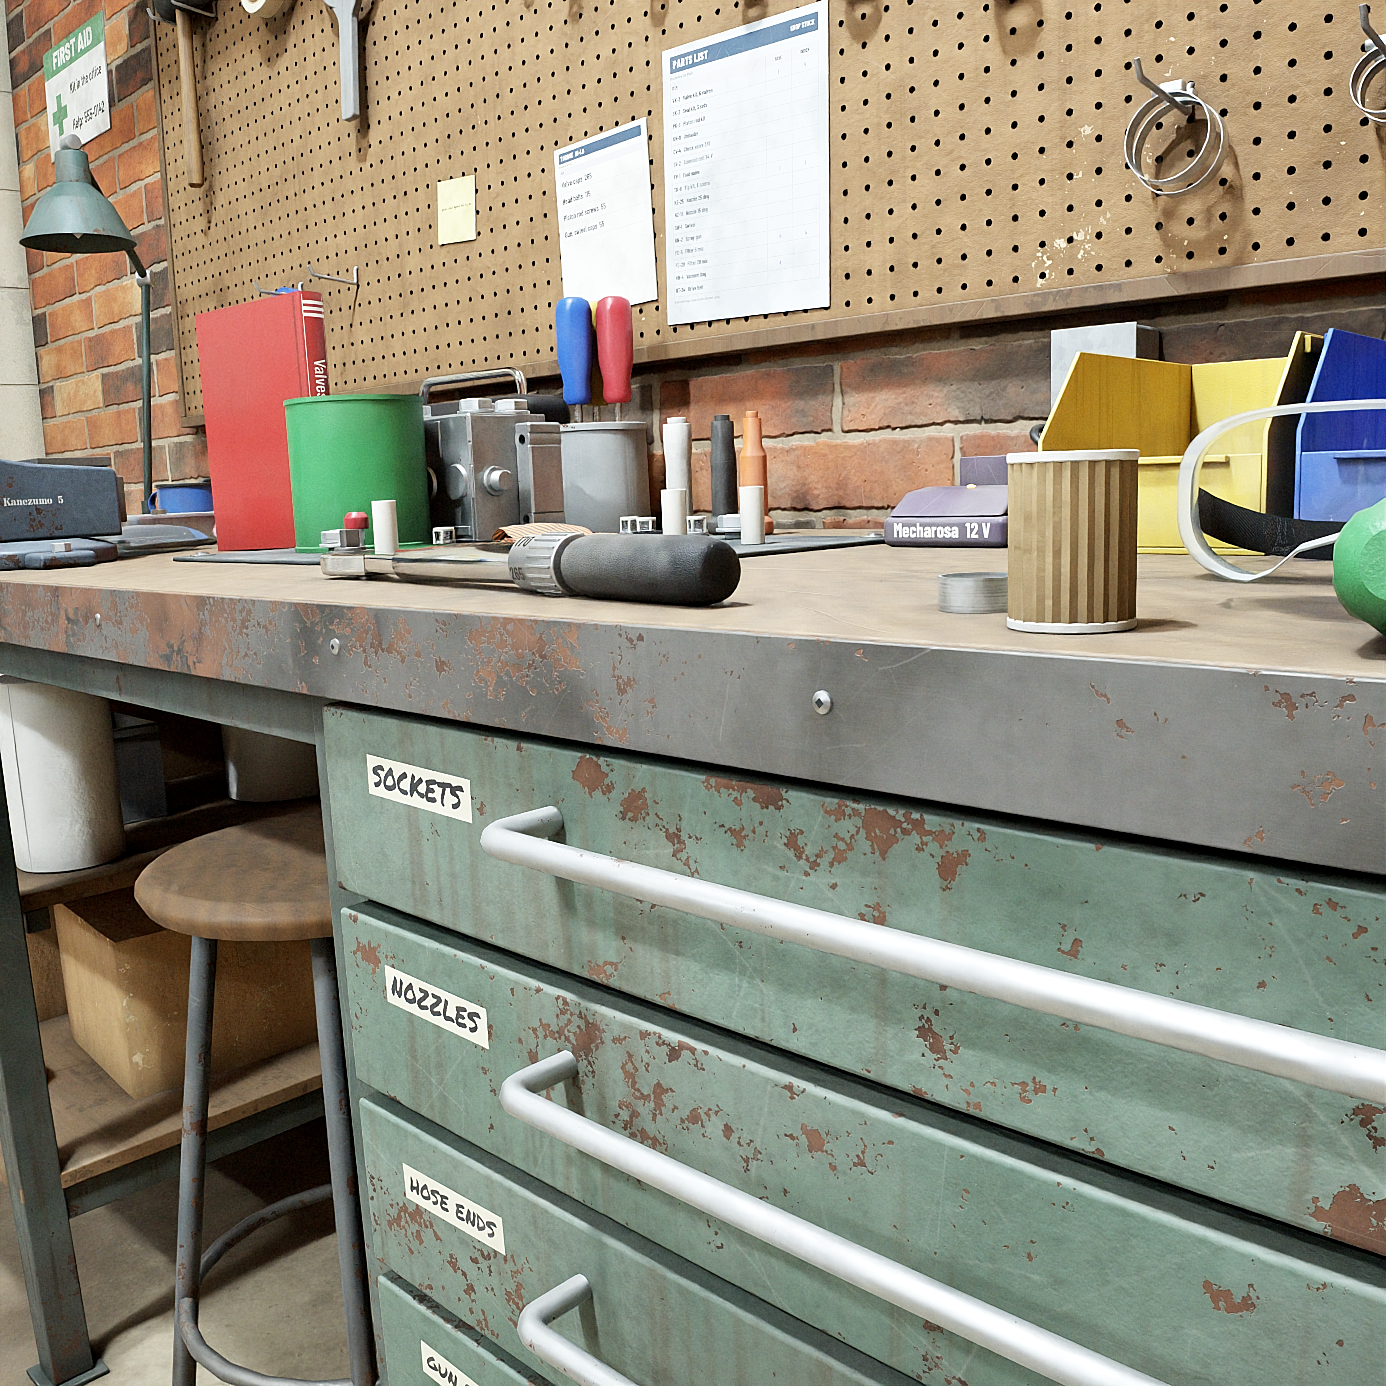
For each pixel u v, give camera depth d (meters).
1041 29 1.016
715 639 0.441
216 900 0.994
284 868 1.083
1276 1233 0.351
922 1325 0.432
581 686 0.494
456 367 1.614
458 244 1.575
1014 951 0.385
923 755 0.388
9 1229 1.656
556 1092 0.559
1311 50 0.879
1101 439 0.830
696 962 0.484
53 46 2.400
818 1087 0.453
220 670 0.708
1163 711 0.333
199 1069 1.124
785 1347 0.482
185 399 2.149
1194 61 0.937
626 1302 0.548
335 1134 1.027
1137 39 0.964
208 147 1.976
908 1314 0.436
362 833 0.642
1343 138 0.875
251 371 1.248
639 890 0.435
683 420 1.214
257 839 1.176
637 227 1.356
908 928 0.412
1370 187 0.868
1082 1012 0.323
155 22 2.044
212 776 1.871
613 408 1.464
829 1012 0.441
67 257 2.481
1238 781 0.321
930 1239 0.424
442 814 0.588
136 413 2.353
